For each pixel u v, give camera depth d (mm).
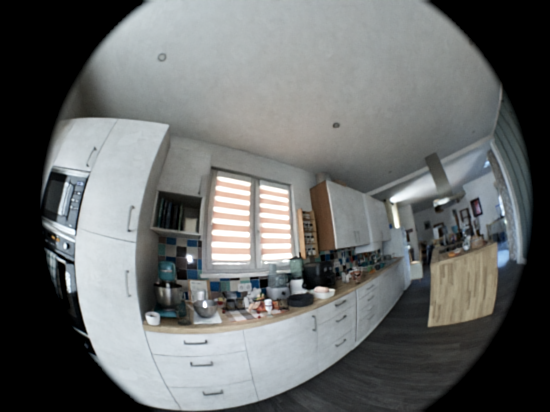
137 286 435
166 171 896
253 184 1802
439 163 1631
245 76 875
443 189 1574
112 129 452
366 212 2456
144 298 487
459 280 778
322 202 2012
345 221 1977
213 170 1547
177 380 272
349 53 677
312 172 2419
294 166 2224
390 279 1938
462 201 4340
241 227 1512
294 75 909
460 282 757
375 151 1874
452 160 1664
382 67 723
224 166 1583
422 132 1350
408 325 1166
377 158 2038
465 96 521
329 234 1835
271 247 1637
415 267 2786
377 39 493
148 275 638
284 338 777
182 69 650
